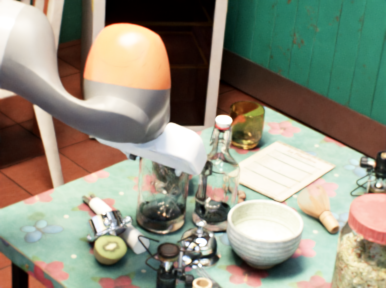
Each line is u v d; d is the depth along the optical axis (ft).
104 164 11.441
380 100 11.720
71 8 14.391
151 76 4.622
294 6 12.336
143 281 5.417
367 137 12.002
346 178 6.624
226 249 5.758
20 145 11.685
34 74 4.628
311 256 5.764
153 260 5.602
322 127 12.520
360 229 4.888
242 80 13.397
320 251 5.818
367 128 11.962
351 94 12.033
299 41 12.439
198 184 6.398
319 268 5.661
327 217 6.000
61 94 4.611
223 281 5.476
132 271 5.492
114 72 4.597
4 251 5.719
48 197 6.112
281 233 5.748
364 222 4.877
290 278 5.551
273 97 13.037
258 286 5.460
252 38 13.065
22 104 12.651
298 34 12.419
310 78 12.471
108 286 5.352
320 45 12.190
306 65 12.463
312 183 6.528
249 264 5.628
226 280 5.486
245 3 12.979
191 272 5.527
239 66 13.365
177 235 5.849
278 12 12.571
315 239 5.928
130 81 4.590
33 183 10.938
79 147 11.756
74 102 4.601
